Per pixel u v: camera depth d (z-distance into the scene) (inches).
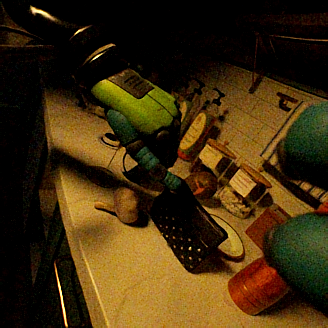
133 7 58.45
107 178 14.19
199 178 17.42
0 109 71.41
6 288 29.29
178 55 38.20
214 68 31.14
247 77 26.50
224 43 30.59
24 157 46.72
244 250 13.93
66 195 10.45
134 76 7.06
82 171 13.22
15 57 4.88
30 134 43.33
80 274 8.02
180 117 7.85
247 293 9.17
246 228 19.36
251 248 16.12
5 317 26.70
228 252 12.91
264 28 17.83
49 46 5.54
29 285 27.79
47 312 18.09
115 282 7.55
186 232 10.19
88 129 20.03
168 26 41.73
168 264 9.99
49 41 5.63
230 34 28.66
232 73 28.46
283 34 16.91
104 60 6.22
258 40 20.21
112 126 6.97
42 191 28.90
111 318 6.20
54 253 16.40
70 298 13.36
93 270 7.51
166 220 11.44
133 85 6.79
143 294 7.68
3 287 29.21
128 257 9.10
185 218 10.33
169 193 11.63
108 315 6.24
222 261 12.50
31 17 5.24
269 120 23.72
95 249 8.49
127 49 55.61
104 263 8.10
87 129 19.89
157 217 12.12
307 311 12.25
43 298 19.97
